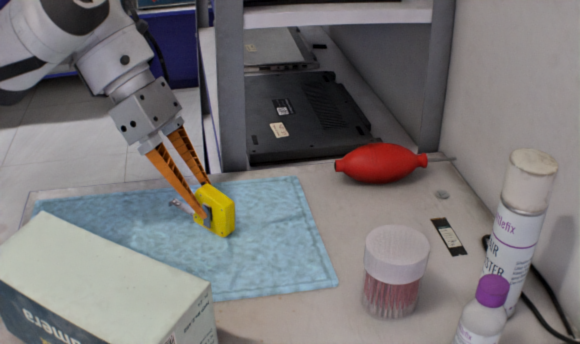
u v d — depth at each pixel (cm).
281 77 120.6
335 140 97.5
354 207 78.1
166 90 69.7
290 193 80.0
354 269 67.3
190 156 71.5
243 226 73.4
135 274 50.3
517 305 61.3
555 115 60.3
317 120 103.7
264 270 66.2
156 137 65.8
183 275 50.5
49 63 56.4
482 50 75.3
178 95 292.8
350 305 62.1
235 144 85.0
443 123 90.6
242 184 81.7
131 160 236.4
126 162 235.0
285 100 110.7
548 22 59.0
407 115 105.5
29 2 51.6
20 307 49.0
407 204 78.9
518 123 68.5
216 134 103.8
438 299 62.7
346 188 82.1
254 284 64.1
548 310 60.3
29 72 56.0
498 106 73.0
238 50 77.8
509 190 52.3
